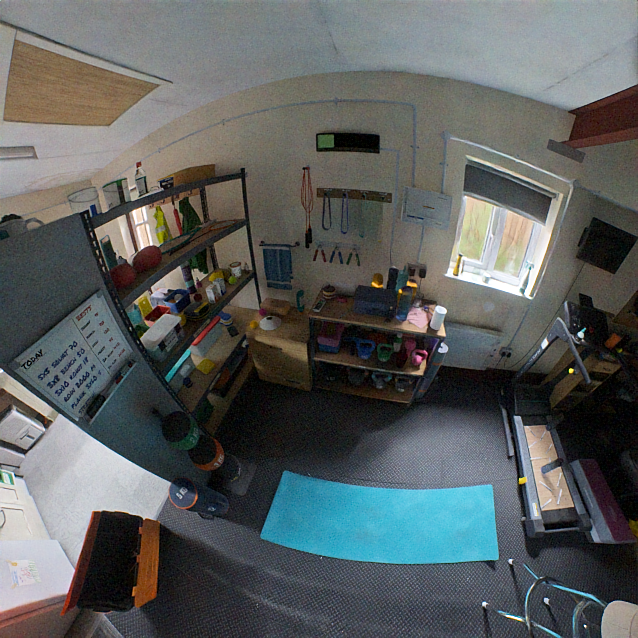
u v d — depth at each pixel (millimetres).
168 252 1002
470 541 749
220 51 434
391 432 1623
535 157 670
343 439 1604
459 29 273
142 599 365
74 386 402
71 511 655
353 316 1419
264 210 1522
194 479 1078
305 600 590
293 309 1918
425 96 719
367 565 771
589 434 1019
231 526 976
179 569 629
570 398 1255
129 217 2028
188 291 1409
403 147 1003
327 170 1237
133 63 329
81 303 434
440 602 493
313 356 1681
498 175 916
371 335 1832
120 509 825
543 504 694
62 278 349
